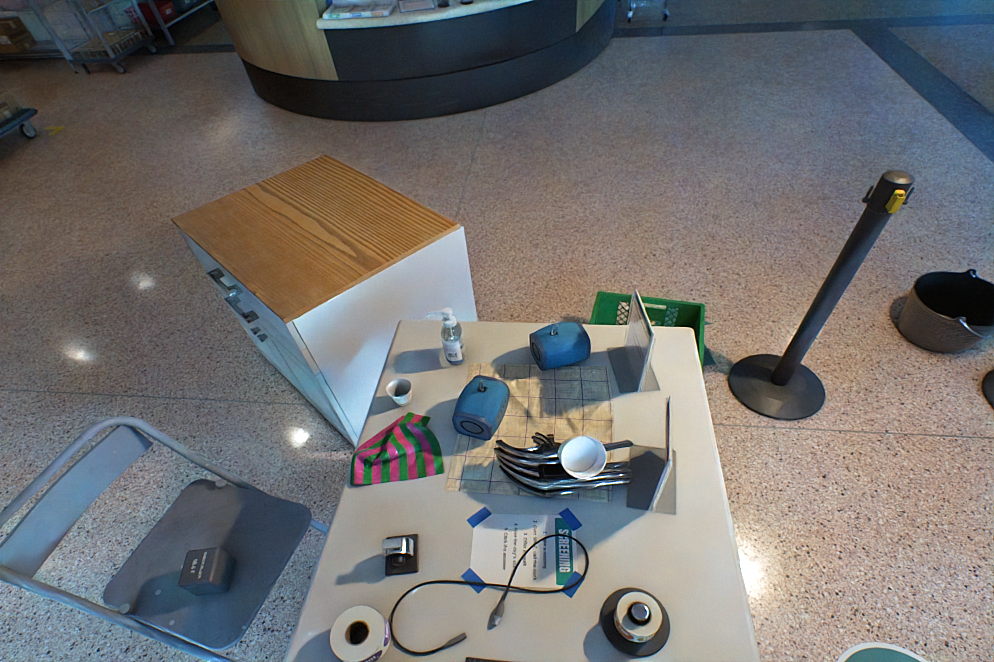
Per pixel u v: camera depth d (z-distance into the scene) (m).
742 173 3.179
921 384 2.037
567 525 1.019
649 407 1.197
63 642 1.594
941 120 3.470
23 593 1.705
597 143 3.564
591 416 1.189
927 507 1.705
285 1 3.498
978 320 2.151
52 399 2.281
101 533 1.832
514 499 1.064
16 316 2.691
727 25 5.028
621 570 0.955
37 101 4.837
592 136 3.639
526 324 1.408
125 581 1.274
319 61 3.753
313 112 4.137
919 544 1.627
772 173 3.157
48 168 3.855
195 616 1.207
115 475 1.288
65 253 3.064
